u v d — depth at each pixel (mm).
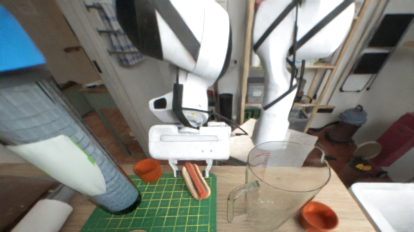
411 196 365
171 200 330
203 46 211
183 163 1871
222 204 325
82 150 183
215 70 245
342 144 2140
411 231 518
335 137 2064
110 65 1135
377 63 1709
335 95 2082
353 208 315
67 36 2869
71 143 171
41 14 2473
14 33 118
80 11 919
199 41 205
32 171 405
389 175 1676
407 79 1524
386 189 351
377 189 351
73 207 323
